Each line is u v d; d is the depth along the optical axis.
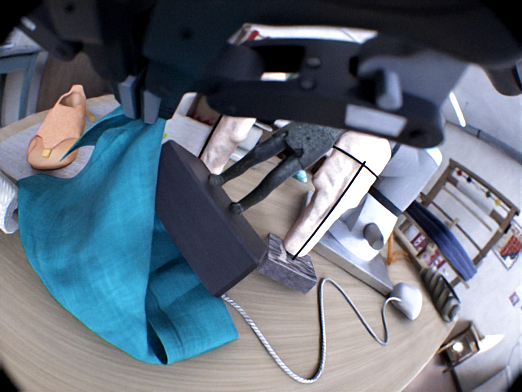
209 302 0.098
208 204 0.099
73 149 0.074
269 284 0.156
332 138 0.117
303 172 0.491
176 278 0.099
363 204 0.251
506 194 1.145
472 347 0.769
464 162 1.942
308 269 0.162
